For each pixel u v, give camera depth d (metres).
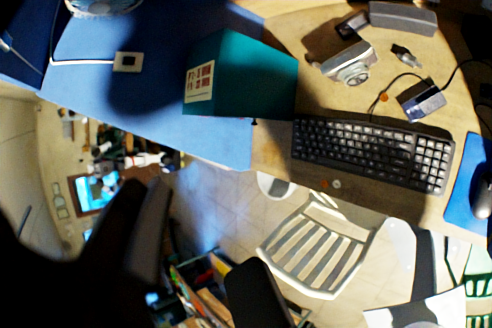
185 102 0.430
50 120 1.560
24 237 0.658
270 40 0.560
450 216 0.307
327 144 0.484
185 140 0.488
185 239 3.343
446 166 0.295
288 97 0.519
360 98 0.424
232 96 0.377
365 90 0.411
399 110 0.366
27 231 0.772
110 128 2.450
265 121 0.634
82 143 2.224
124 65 0.285
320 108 0.501
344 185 0.492
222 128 0.575
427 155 0.327
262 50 0.397
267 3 0.443
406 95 0.347
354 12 0.366
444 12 0.203
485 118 0.219
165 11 0.311
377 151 0.401
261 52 0.397
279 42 0.540
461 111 0.262
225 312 1.474
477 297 0.352
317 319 1.550
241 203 1.974
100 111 0.290
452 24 0.203
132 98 0.343
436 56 0.269
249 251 2.037
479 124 0.234
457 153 0.287
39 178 1.471
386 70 0.363
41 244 1.075
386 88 0.375
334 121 0.462
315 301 1.536
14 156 0.651
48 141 1.612
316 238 1.443
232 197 2.059
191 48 0.390
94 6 0.122
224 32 0.309
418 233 0.906
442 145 0.295
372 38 0.361
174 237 3.791
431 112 0.306
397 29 0.297
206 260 2.883
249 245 2.015
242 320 0.059
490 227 0.223
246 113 0.419
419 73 0.311
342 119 0.447
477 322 0.461
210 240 2.613
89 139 2.325
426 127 0.330
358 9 0.355
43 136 1.497
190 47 0.393
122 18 0.239
